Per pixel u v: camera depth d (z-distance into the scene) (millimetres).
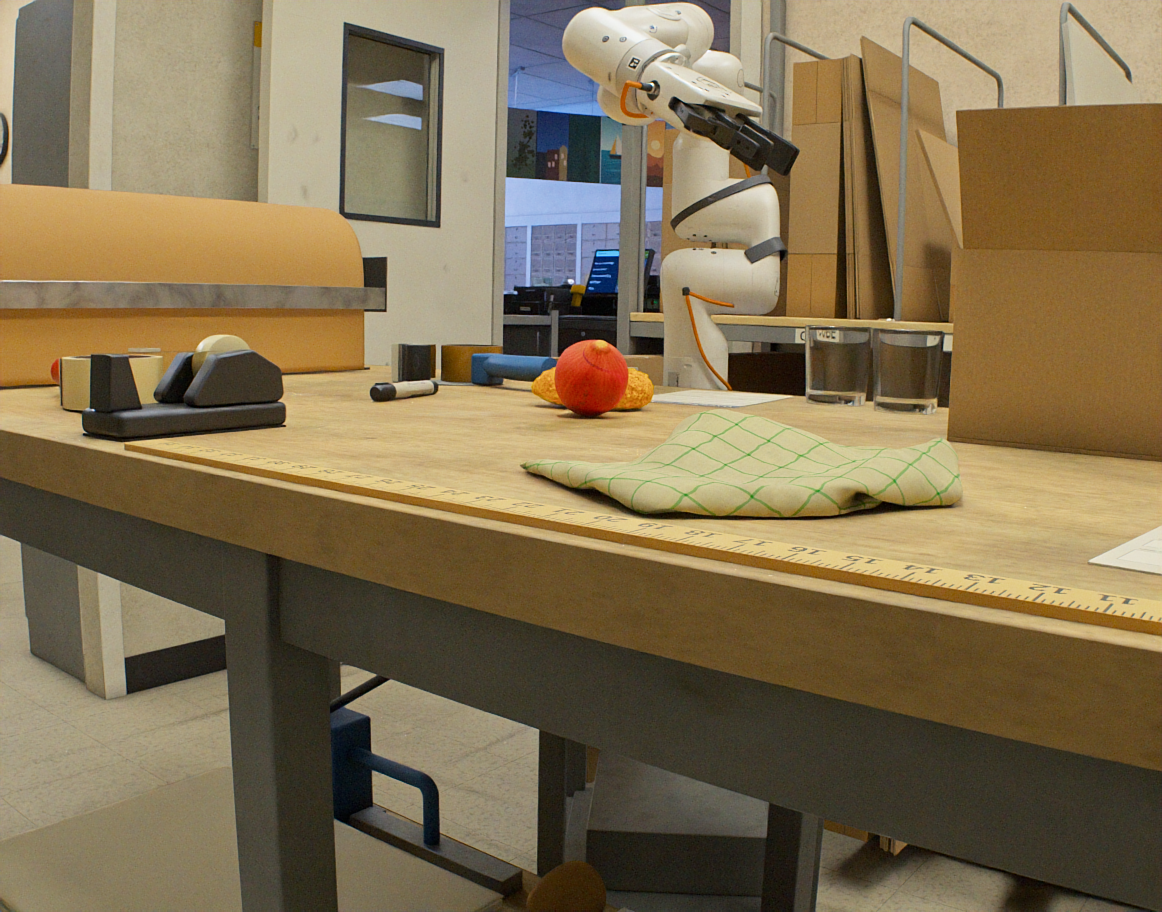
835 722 445
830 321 2001
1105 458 829
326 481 606
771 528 524
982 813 408
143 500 707
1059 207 835
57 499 867
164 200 1451
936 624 378
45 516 885
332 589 643
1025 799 396
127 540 796
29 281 1241
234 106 2794
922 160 2234
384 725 2605
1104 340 833
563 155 9255
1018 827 399
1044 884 1859
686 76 1085
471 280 3308
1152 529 536
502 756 2444
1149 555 467
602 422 1004
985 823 407
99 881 1317
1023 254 865
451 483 636
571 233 10568
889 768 432
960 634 373
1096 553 477
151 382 1019
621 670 513
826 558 438
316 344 1613
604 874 1580
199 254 1445
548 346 5653
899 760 429
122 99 2538
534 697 550
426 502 557
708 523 534
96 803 2093
